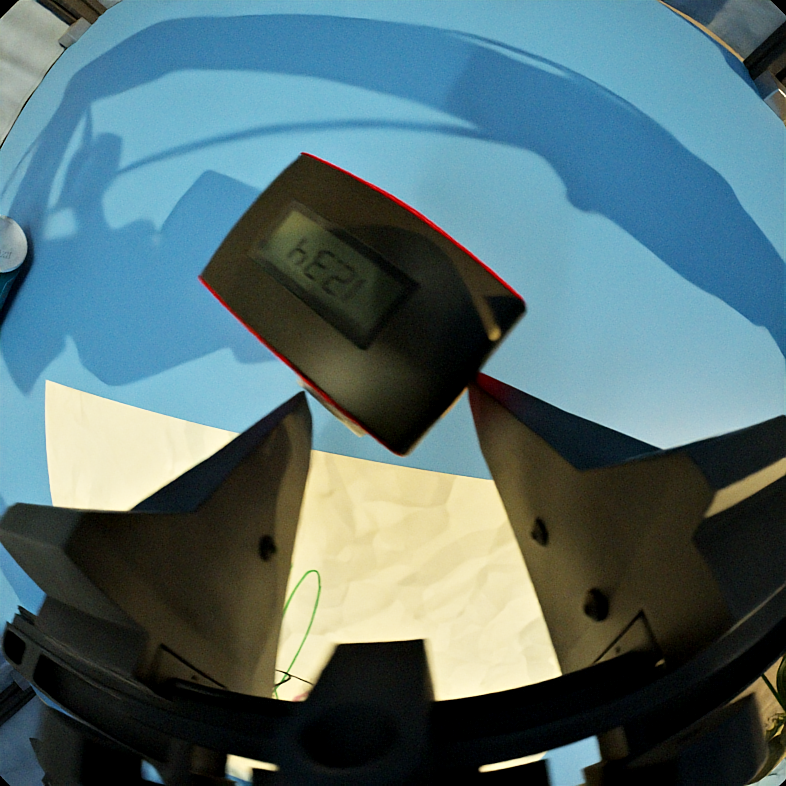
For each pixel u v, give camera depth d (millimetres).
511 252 133
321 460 144
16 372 158
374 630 149
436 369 70
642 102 118
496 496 140
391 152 132
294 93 132
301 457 91
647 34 106
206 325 143
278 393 143
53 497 161
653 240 126
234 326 143
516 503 74
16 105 131
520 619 144
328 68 130
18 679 214
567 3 111
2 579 191
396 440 73
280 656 154
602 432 55
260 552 67
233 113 135
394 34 125
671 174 122
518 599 143
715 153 115
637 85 116
